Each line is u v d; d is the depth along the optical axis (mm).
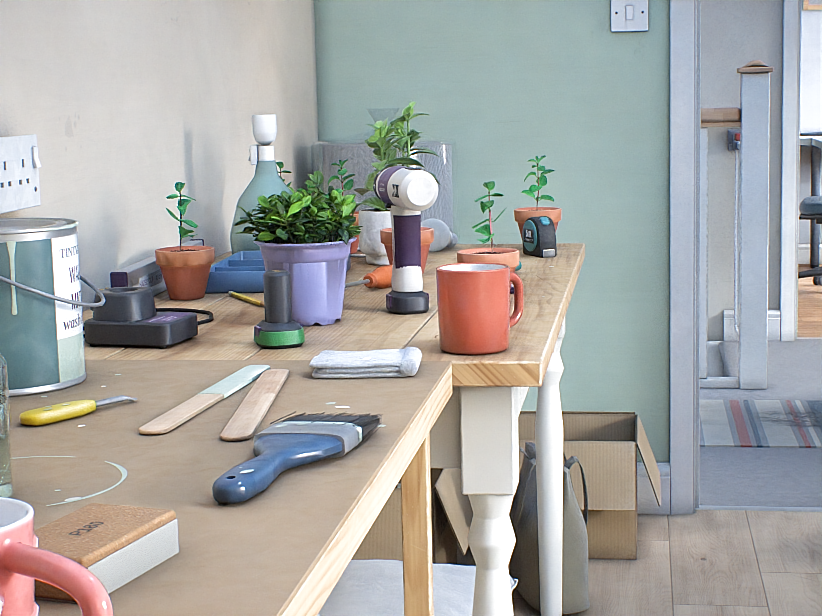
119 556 870
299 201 1846
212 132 2771
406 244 1949
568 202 3606
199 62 2691
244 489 1034
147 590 864
